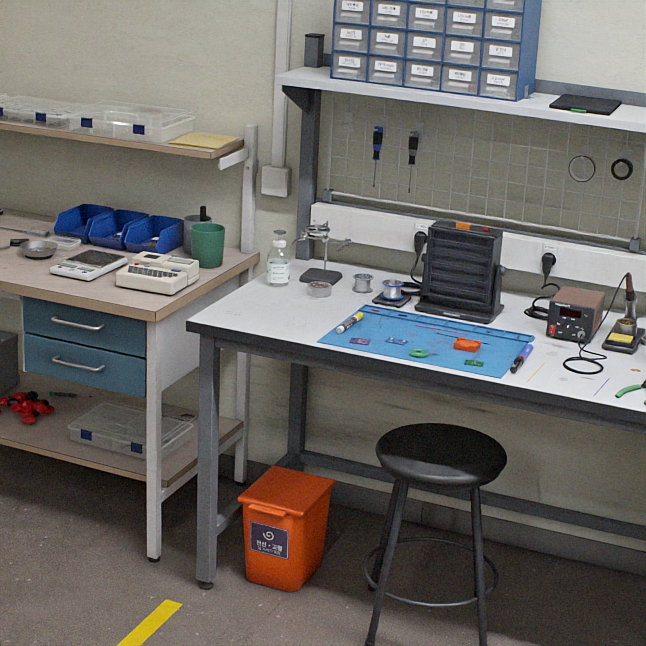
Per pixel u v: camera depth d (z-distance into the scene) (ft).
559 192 11.509
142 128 12.093
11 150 13.651
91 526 12.656
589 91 11.028
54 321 11.552
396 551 12.508
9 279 11.743
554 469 12.312
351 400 12.943
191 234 12.252
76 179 13.438
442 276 11.127
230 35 12.291
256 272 12.935
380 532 12.837
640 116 10.490
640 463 11.956
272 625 11.230
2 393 13.668
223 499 13.314
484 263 10.975
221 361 13.399
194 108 12.667
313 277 11.808
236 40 12.282
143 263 11.835
